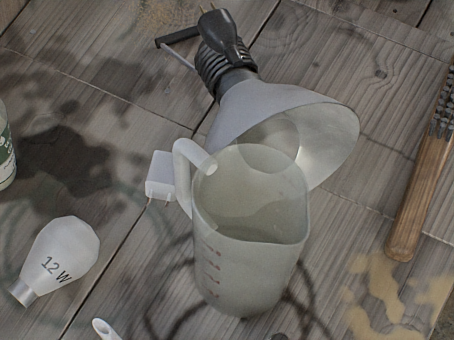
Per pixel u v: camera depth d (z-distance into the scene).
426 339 1.186
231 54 1.213
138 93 1.333
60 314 1.185
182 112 1.322
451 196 1.276
